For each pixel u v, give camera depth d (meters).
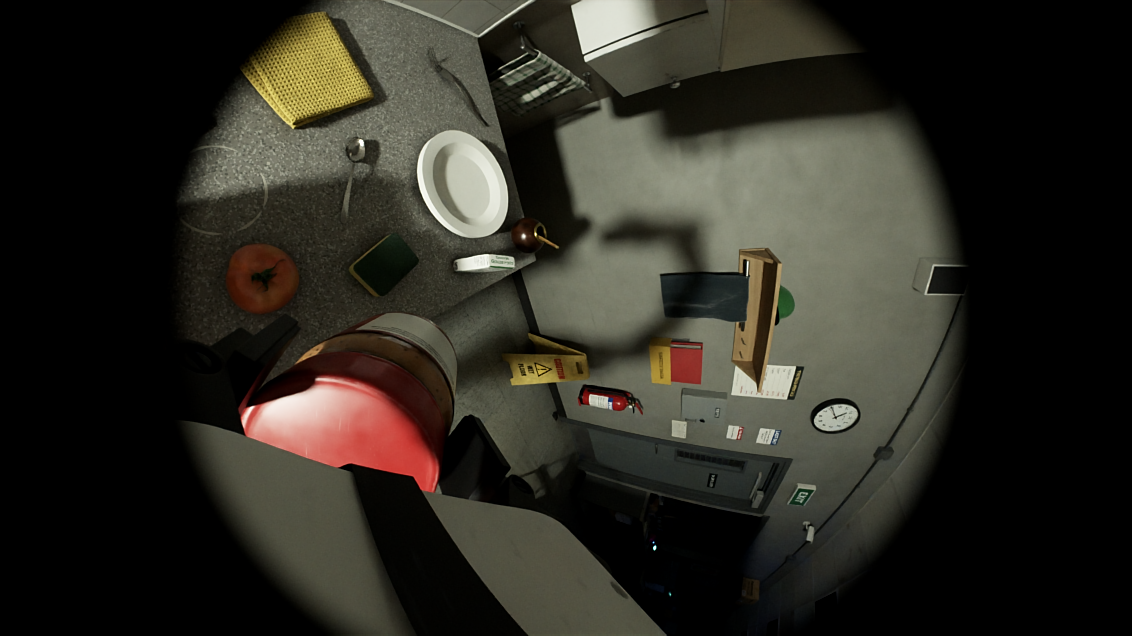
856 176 0.776
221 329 0.194
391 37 0.320
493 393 1.781
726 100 0.892
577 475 2.996
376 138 0.338
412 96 0.378
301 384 0.061
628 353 1.793
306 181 0.264
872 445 1.191
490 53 0.576
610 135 1.184
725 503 2.103
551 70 0.628
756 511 1.957
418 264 0.422
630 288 1.550
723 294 1.211
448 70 0.432
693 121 0.994
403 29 0.334
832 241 0.936
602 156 1.253
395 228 0.382
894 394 1.018
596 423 2.364
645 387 1.871
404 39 0.341
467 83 0.478
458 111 0.468
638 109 1.068
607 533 2.935
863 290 0.941
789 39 0.227
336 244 0.307
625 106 1.085
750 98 0.845
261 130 0.206
